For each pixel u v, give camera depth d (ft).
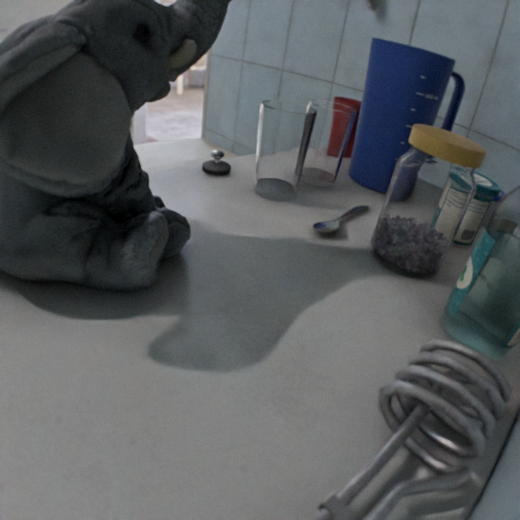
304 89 3.204
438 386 0.657
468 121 2.210
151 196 0.890
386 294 1.044
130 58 0.661
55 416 0.576
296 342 0.838
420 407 0.617
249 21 3.405
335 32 2.740
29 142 0.567
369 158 1.669
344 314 0.944
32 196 0.676
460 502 0.532
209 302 0.909
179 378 0.705
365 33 2.546
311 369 0.775
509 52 1.823
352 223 1.400
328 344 0.846
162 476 0.530
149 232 0.780
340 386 0.745
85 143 0.651
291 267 1.090
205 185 1.498
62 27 0.537
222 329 0.839
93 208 0.772
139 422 0.607
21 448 0.507
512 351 0.895
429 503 0.533
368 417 0.685
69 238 0.724
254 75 3.623
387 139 1.570
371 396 0.731
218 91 4.154
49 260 0.726
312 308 0.947
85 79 0.605
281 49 3.234
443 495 0.546
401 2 2.226
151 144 4.045
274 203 1.444
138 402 0.641
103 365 0.695
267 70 3.463
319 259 1.149
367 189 1.745
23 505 0.428
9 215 0.673
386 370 0.797
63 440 0.542
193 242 1.126
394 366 0.810
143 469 0.534
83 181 0.652
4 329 0.711
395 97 1.455
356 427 0.663
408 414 0.672
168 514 0.478
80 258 0.759
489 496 0.513
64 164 0.614
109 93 0.648
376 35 2.485
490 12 1.804
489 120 2.095
